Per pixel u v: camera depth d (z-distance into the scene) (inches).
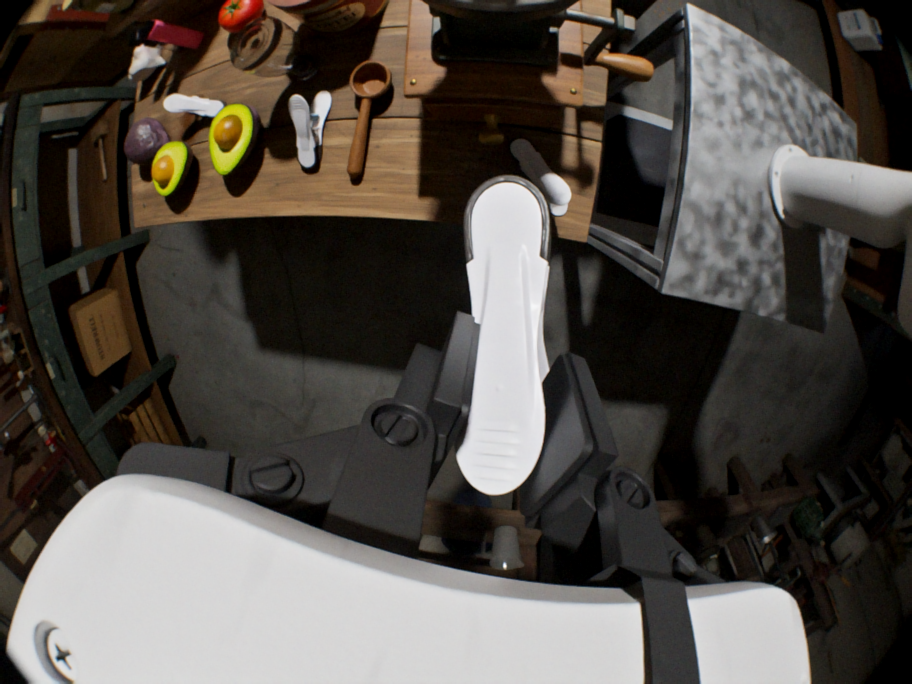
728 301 14.25
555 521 2.49
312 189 12.92
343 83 10.63
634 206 29.55
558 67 6.94
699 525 43.48
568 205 12.24
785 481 56.24
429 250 44.19
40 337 23.60
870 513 42.90
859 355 39.19
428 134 11.53
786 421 50.09
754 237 12.40
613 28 5.17
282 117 11.38
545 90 7.35
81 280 42.85
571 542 2.37
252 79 10.40
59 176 28.00
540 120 9.46
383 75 10.28
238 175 12.71
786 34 16.01
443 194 12.63
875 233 4.90
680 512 43.35
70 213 34.85
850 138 7.01
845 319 36.98
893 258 19.11
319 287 48.32
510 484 3.11
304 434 63.61
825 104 6.85
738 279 13.61
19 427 23.94
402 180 12.50
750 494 44.46
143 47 7.16
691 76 9.45
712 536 40.25
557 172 11.69
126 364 53.13
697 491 61.40
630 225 34.02
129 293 44.45
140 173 12.57
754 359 44.97
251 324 52.84
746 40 7.13
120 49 19.50
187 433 72.10
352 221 43.25
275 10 8.56
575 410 2.80
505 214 3.59
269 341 54.00
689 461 57.03
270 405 61.20
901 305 3.96
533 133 11.08
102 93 21.53
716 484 60.08
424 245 43.94
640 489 2.23
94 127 27.88
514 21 3.94
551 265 43.24
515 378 3.30
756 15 16.80
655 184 28.06
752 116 9.42
